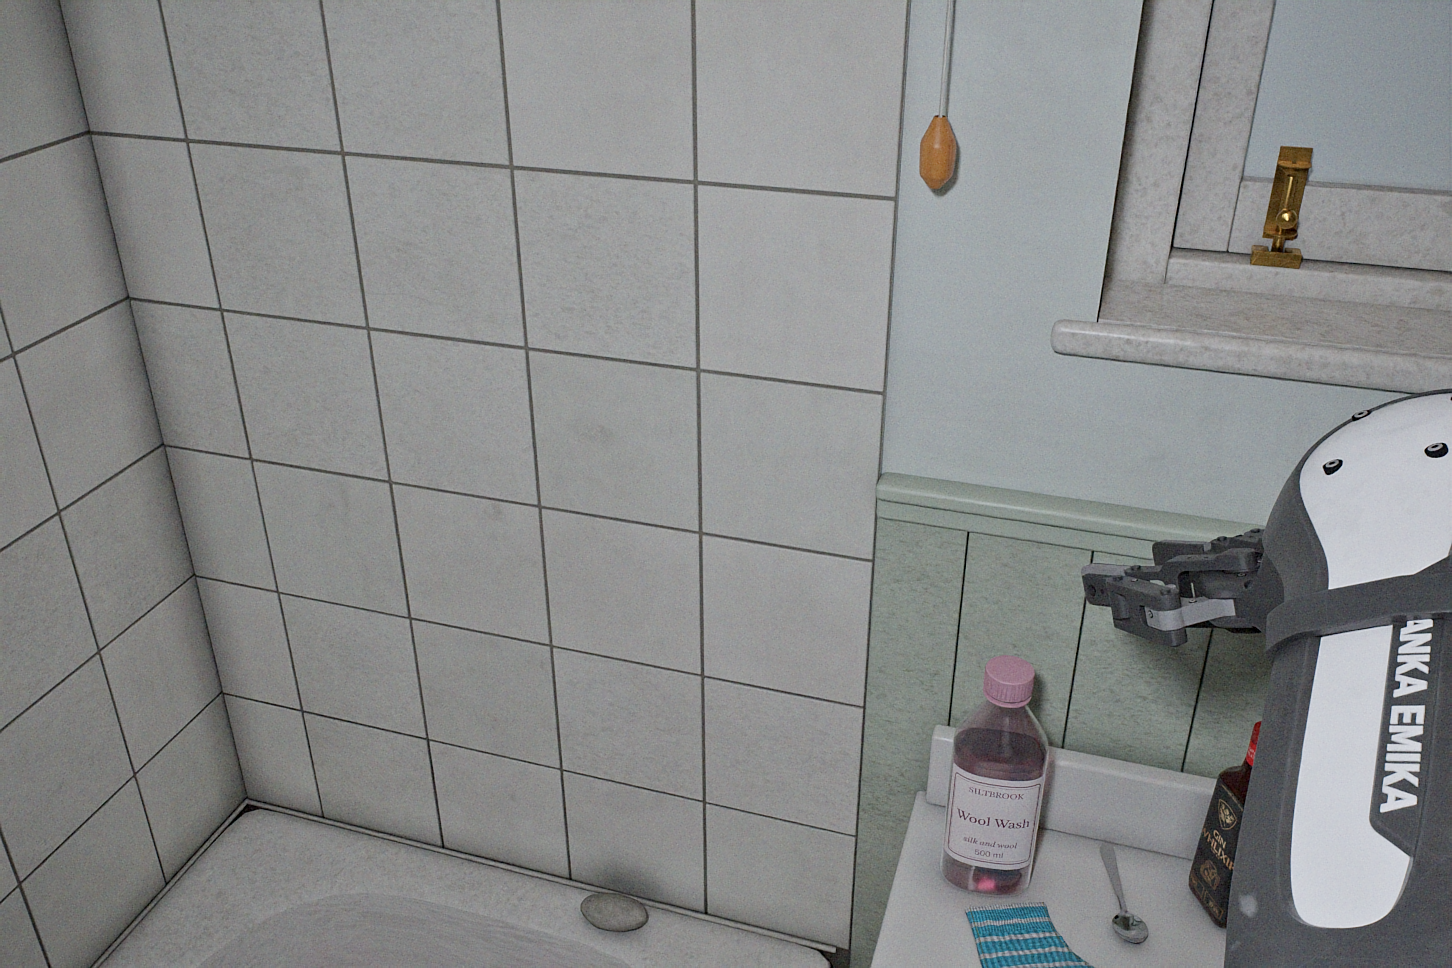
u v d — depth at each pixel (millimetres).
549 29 936
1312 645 351
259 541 1274
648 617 1160
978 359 957
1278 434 911
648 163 959
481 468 1142
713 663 1160
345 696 1339
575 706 1240
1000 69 859
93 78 1084
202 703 1373
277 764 1426
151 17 1039
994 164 888
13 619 1109
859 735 1144
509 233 1025
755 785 1211
